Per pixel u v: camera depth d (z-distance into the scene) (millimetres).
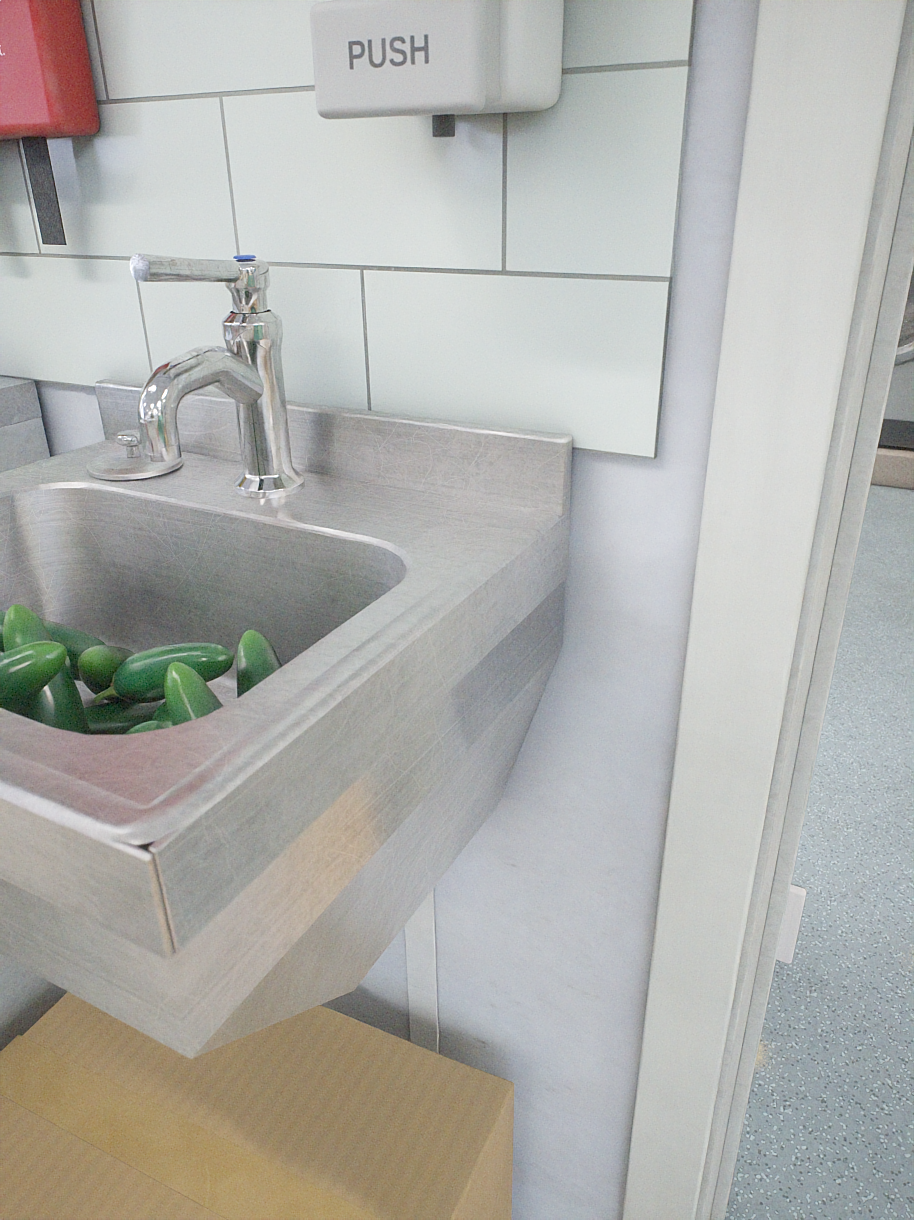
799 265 446
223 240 612
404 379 588
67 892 319
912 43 400
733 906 623
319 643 409
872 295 462
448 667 453
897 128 415
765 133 431
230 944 337
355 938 478
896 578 2557
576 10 454
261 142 569
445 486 588
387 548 518
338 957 463
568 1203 876
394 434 590
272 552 564
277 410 579
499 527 537
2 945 370
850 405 477
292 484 598
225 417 655
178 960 311
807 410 471
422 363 576
